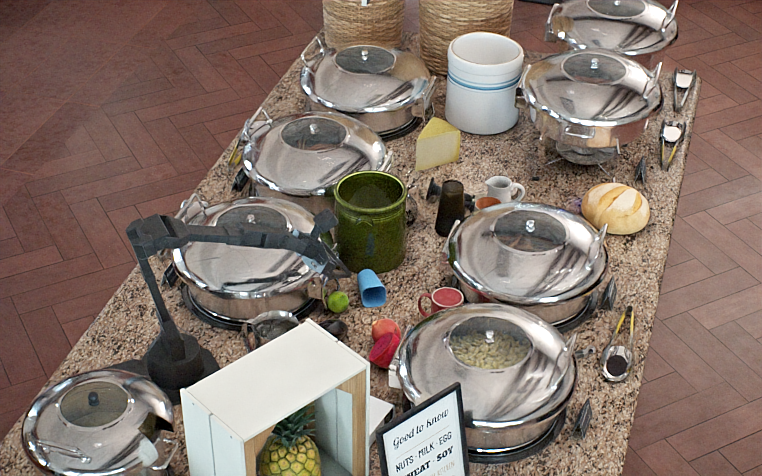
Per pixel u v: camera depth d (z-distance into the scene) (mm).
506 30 4266
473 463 2835
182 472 2800
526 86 3721
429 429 2587
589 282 3149
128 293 3319
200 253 3173
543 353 2862
